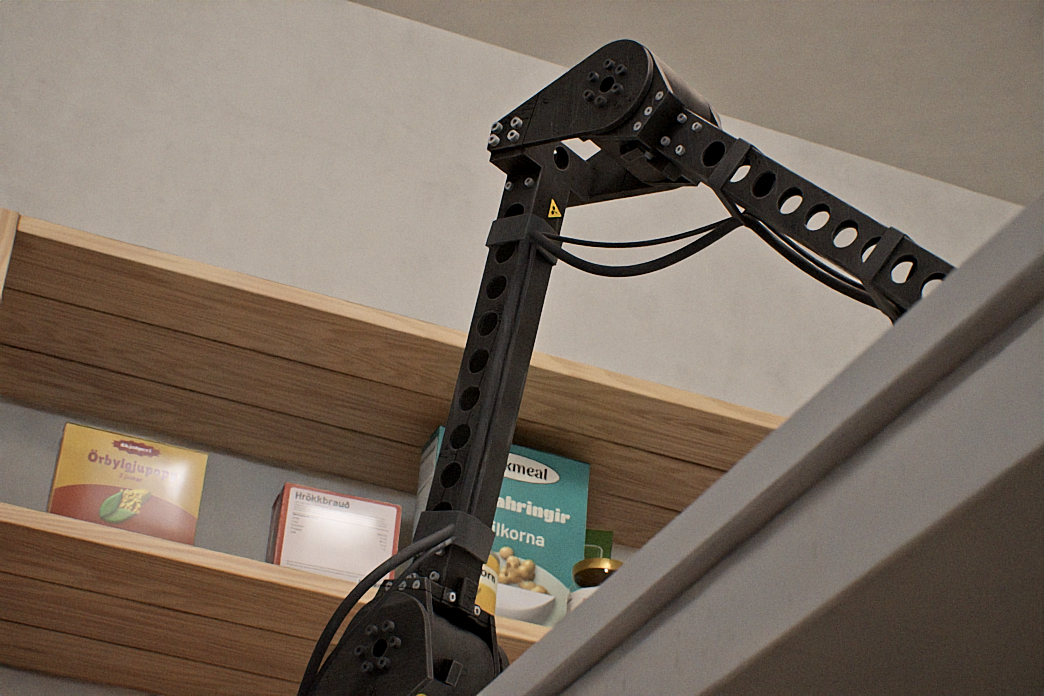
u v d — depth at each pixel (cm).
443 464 148.7
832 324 323.6
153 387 265.1
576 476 266.6
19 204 283.8
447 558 144.6
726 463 270.8
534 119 154.1
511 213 157.1
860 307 326.8
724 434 264.6
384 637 141.5
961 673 90.5
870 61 319.8
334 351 254.7
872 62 320.0
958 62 318.5
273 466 280.9
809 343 320.5
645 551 87.4
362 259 299.0
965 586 72.0
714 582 83.0
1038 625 86.0
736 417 261.3
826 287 326.1
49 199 285.6
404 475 279.8
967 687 91.7
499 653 145.3
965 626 74.6
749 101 329.9
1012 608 84.9
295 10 312.7
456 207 308.2
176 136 296.7
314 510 241.2
